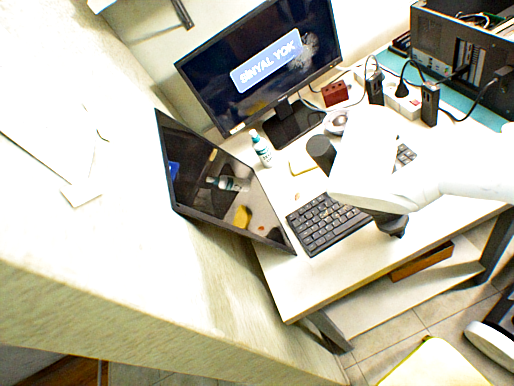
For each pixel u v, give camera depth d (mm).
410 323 1254
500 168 255
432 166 289
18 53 307
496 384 1048
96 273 247
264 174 916
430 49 814
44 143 271
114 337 297
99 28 648
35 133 267
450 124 747
